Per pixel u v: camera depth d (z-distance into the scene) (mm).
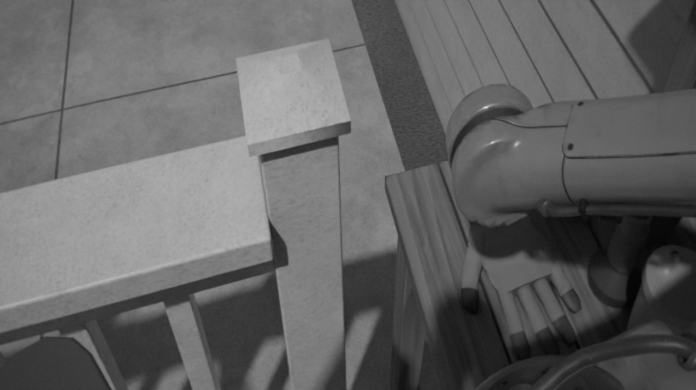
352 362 1637
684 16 890
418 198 820
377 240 1850
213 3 2508
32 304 655
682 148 386
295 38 2378
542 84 1367
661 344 245
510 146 467
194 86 2240
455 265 761
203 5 2502
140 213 712
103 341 851
